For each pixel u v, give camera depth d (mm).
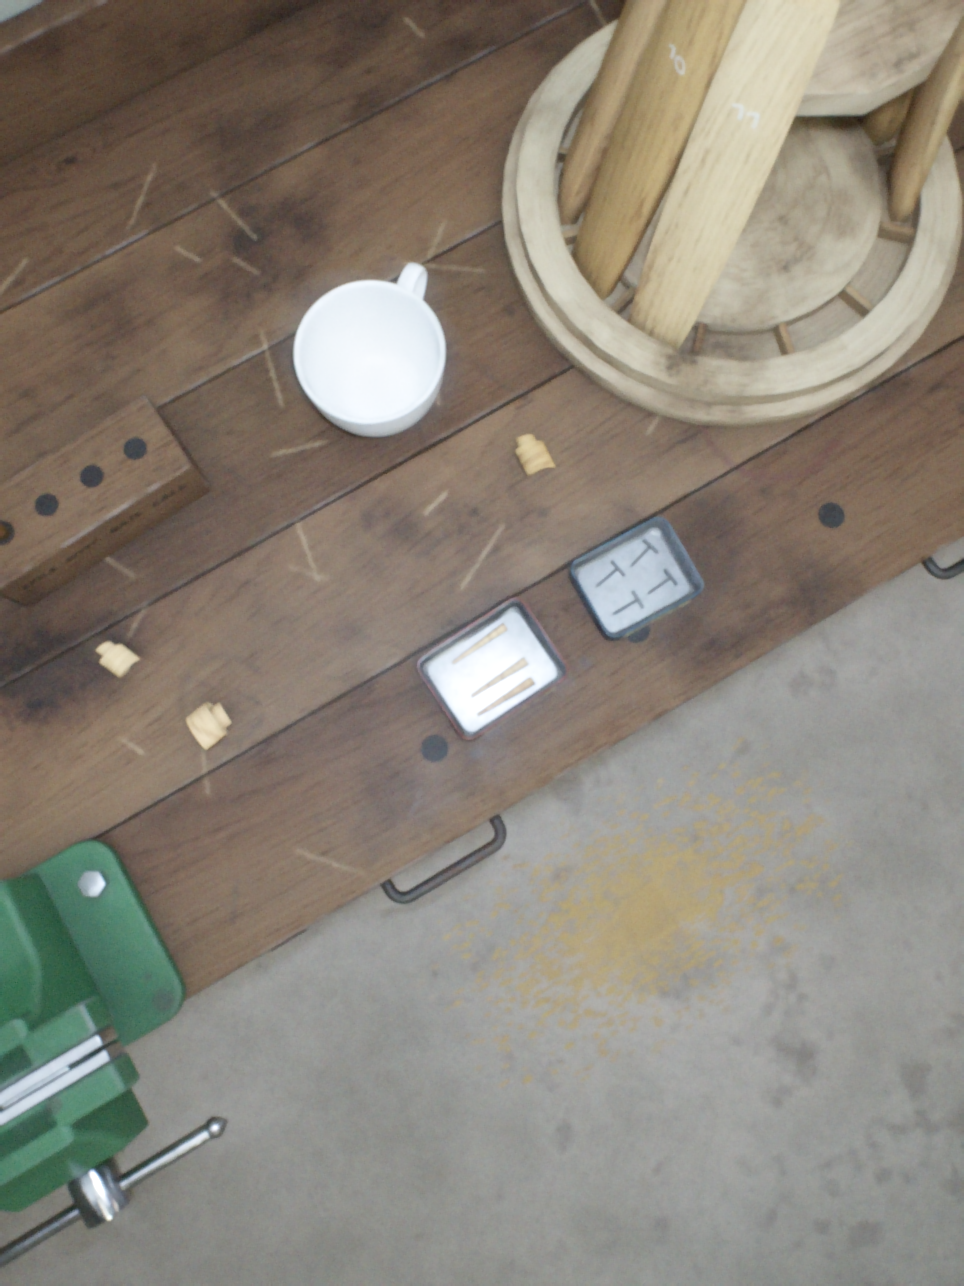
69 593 715
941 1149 1462
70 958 643
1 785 695
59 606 714
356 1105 1474
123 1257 1444
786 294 716
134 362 742
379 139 769
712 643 708
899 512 722
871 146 747
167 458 673
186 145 769
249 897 682
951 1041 1485
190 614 713
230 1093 1478
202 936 678
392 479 728
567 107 735
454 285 750
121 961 662
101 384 740
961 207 739
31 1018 562
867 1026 1489
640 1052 1484
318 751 697
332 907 681
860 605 1587
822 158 732
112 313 748
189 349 743
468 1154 1464
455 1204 1453
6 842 689
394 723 700
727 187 576
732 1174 1458
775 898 1518
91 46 714
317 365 706
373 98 774
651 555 716
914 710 1561
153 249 756
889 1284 1435
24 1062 547
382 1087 1478
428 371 716
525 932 1511
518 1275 1438
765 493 724
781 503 724
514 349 742
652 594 712
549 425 734
